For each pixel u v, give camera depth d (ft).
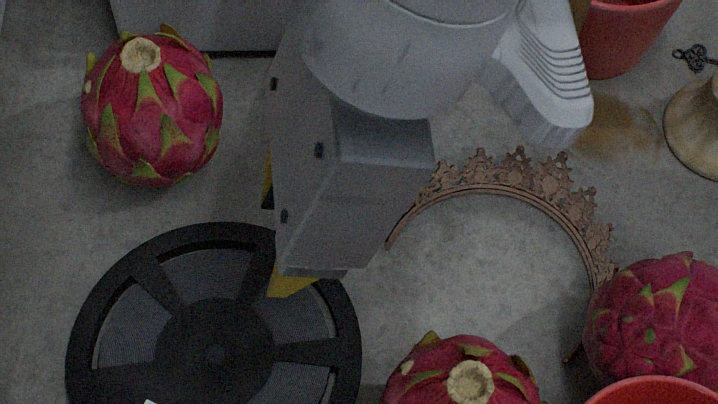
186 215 2.401
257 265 2.303
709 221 2.407
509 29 1.374
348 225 1.479
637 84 2.578
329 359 2.206
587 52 2.463
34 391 2.207
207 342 2.220
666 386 1.909
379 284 2.327
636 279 2.018
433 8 1.181
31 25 2.642
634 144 2.497
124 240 2.370
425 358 1.916
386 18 1.209
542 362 2.247
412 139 1.384
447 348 1.918
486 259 2.357
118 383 2.177
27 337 2.262
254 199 2.421
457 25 1.208
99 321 2.275
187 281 2.290
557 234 2.388
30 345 2.253
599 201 2.428
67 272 2.332
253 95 2.552
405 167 1.367
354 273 2.338
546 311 2.301
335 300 2.267
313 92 1.449
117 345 2.221
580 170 2.465
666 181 2.454
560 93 1.346
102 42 2.620
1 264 2.340
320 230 1.483
